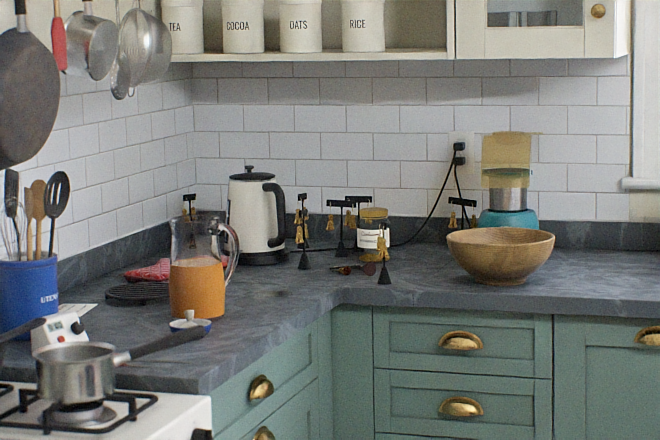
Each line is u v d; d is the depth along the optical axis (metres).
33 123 2.709
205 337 2.787
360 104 3.823
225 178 3.979
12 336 2.559
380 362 3.286
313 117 3.870
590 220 3.674
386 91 3.794
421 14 3.709
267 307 3.049
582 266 3.435
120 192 3.561
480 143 3.736
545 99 3.665
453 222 3.620
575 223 3.677
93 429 2.233
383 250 3.232
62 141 3.270
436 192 3.794
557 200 3.695
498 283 3.223
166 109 3.809
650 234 3.621
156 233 3.740
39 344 2.653
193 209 3.826
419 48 3.704
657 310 3.032
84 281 3.364
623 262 3.475
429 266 3.477
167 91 3.812
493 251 3.148
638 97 3.576
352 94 3.825
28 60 2.639
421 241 3.814
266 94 3.902
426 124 3.774
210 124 3.968
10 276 2.767
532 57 3.336
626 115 3.607
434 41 3.709
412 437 3.289
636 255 3.565
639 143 3.593
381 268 3.464
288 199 3.929
